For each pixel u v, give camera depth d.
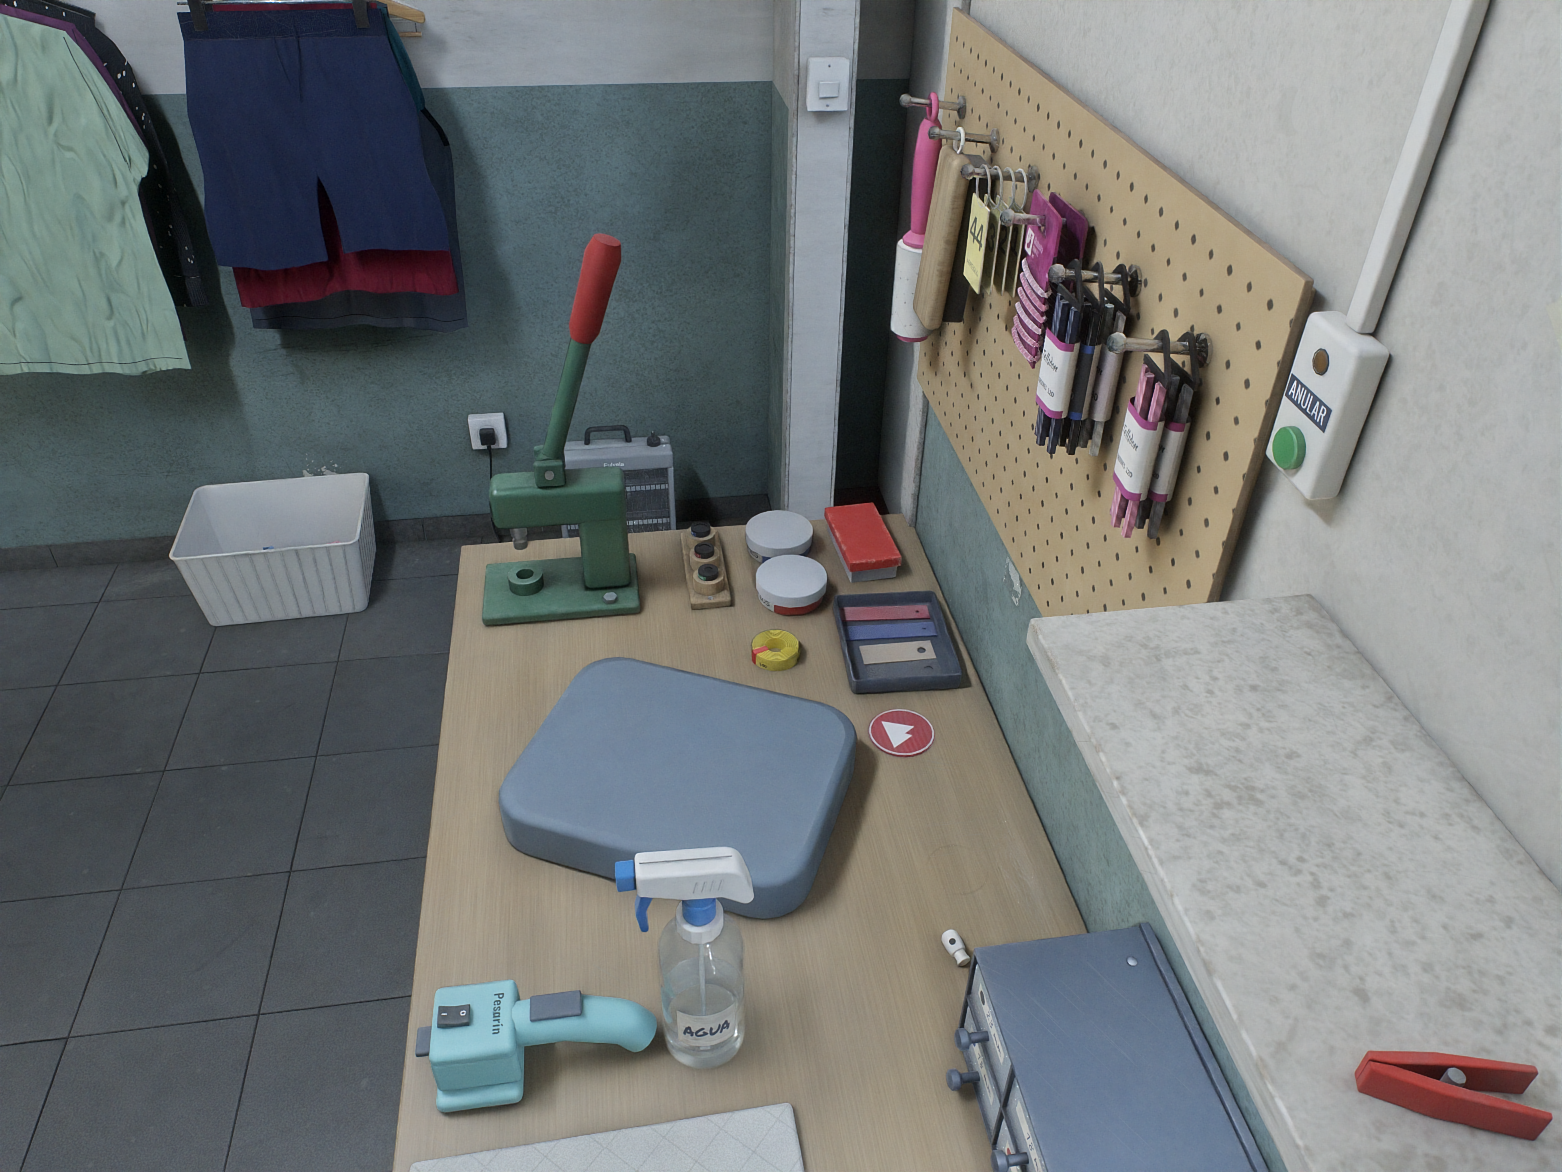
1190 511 0.760
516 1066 0.881
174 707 2.485
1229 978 0.456
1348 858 0.505
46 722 2.439
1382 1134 0.406
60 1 2.123
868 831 1.127
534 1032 0.885
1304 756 0.554
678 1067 0.928
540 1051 0.936
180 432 2.710
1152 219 0.779
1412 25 0.543
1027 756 1.175
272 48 2.020
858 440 3.029
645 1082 0.917
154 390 2.637
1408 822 0.522
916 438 1.471
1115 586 0.887
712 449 2.974
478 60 2.330
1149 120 0.809
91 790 2.292
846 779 1.143
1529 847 0.512
